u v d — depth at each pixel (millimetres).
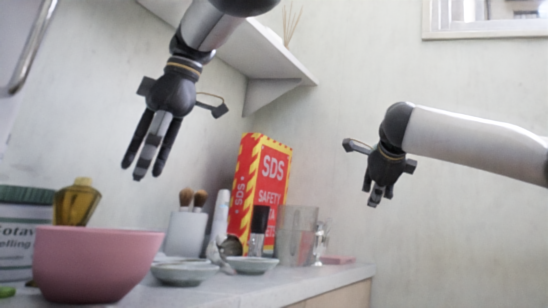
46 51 818
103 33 946
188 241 984
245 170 1234
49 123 819
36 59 369
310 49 1643
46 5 342
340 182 1424
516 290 1213
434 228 1316
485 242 1275
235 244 964
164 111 718
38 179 795
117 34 983
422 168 1392
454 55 1522
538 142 606
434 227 1317
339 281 969
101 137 932
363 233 1349
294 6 1735
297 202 1426
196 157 1243
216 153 1338
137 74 1037
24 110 775
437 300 1240
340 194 1409
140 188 1033
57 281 447
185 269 613
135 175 690
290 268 986
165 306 475
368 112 1500
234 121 1443
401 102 840
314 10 1709
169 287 607
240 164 1244
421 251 1298
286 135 1525
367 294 1239
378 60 1571
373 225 1352
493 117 1412
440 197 1347
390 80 1531
